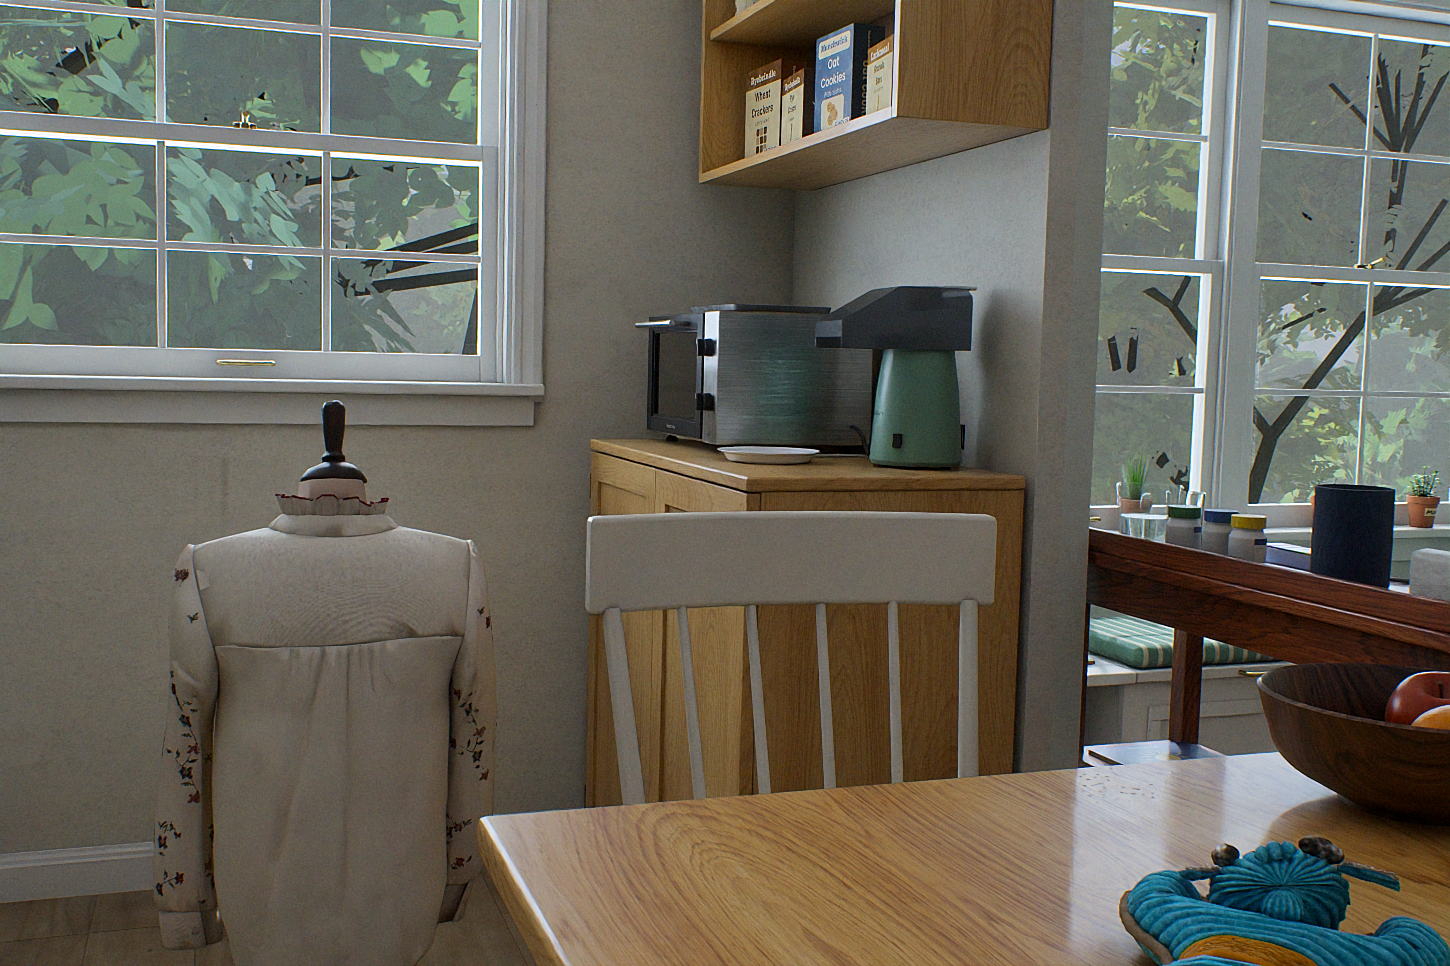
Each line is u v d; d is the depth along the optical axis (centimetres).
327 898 202.2
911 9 205.4
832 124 245.3
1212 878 70.8
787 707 208.7
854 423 256.5
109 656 271.3
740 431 249.5
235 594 198.1
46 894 270.1
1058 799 98.0
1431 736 88.8
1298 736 95.7
